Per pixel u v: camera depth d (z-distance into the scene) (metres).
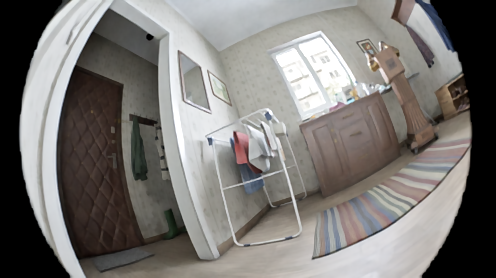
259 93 2.504
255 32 2.699
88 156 1.010
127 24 1.469
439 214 0.151
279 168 2.236
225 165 1.560
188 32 1.871
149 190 1.702
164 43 1.341
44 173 0.155
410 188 0.519
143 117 2.026
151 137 2.086
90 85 1.166
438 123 0.900
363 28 1.927
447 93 0.565
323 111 2.107
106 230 0.860
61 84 0.280
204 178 1.180
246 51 2.713
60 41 0.140
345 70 2.153
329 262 0.441
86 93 1.105
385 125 1.379
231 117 2.210
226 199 1.326
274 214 1.718
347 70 2.102
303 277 0.413
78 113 0.964
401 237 0.266
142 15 0.976
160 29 1.263
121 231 1.028
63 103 0.744
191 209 0.932
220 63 2.713
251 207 1.690
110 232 0.891
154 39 2.053
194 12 1.888
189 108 1.347
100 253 0.623
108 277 0.335
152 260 0.795
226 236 1.079
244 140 1.562
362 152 1.469
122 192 1.304
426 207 0.262
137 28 1.657
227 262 0.761
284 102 2.343
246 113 2.533
